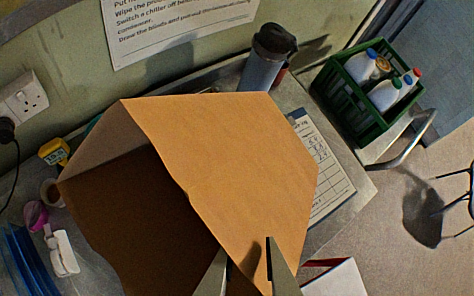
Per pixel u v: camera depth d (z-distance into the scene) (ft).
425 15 4.856
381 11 6.225
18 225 1.531
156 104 0.515
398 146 6.495
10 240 1.441
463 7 3.738
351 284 2.422
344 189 2.282
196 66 2.336
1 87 1.047
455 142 7.403
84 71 1.509
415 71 2.636
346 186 2.299
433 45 5.127
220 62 2.339
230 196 0.520
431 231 5.630
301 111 2.532
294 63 3.656
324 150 2.403
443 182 6.443
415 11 5.164
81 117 1.869
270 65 1.879
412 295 4.754
